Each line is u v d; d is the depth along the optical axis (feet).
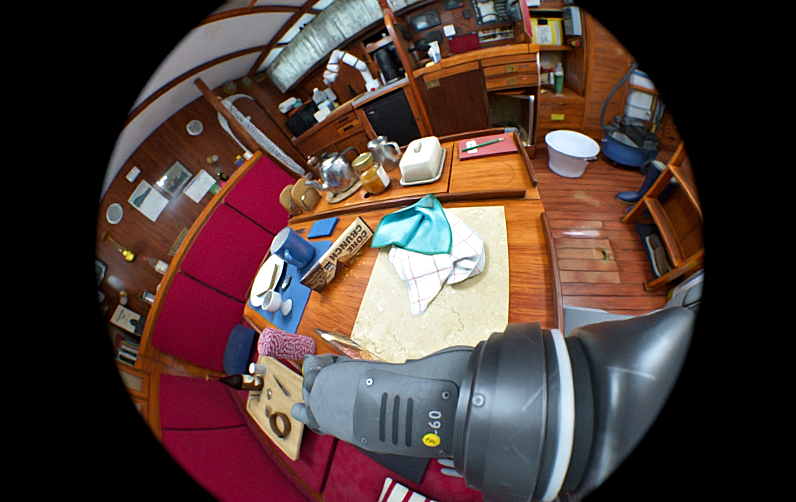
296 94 5.289
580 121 3.052
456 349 0.215
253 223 3.697
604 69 1.535
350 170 1.695
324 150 5.926
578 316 0.955
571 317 0.980
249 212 3.613
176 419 0.804
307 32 2.740
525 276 0.702
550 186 3.382
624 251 1.951
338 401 0.188
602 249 2.222
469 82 2.949
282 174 4.319
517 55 2.043
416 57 3.456
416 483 0.853
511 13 1.702
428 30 2.915
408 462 0.965
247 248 3.516
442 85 3.193
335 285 1.165
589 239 2.435
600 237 2.327
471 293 0.766
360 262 1.178
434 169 1.258
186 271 2.374
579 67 2.052
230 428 1.399
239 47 1.857
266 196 3.940
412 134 4.671
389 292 0.951
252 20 1.286
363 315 0.939
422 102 3.678
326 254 1.075
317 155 6.205
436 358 0.208
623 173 2.481
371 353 0.738
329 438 1.359
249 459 1.054
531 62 2.044
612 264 2.013
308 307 1.167
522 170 1.014
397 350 0.763
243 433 1.451
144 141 1.360
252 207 3.664
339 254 1.122
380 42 3.466
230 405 1.868
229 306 3.044
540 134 4.025
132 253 1.477
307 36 2.805
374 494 0.851
